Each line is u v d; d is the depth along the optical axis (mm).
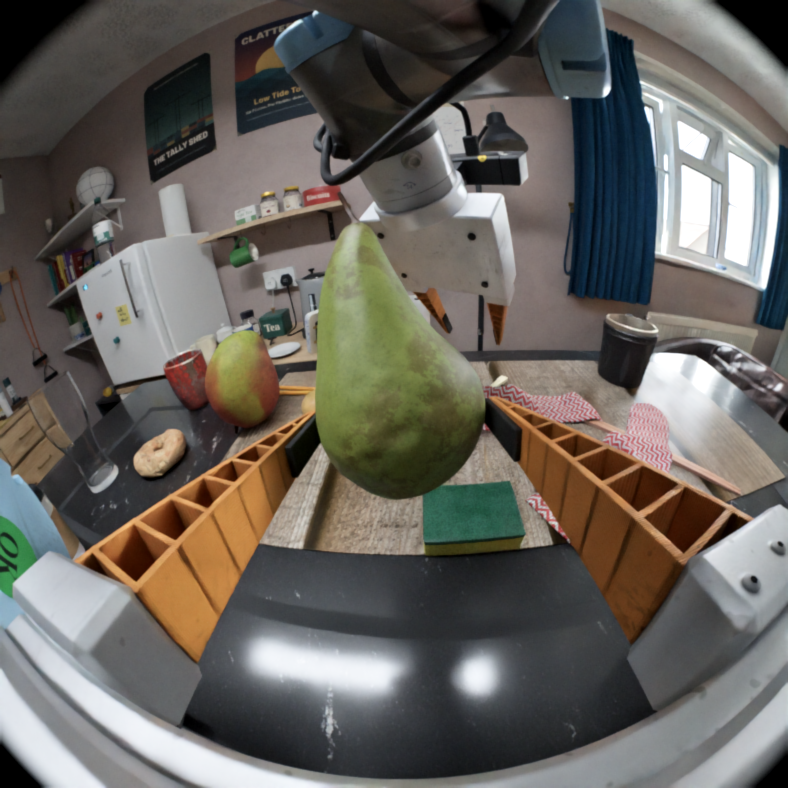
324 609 185
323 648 159
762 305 871
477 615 173
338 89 87
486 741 96
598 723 86
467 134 168
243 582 201
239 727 100
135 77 403
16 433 562
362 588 199
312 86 87
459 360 86
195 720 96
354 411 74
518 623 162
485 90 72
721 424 281
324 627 172
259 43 479
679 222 898
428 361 78
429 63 60
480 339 1116
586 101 559
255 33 437
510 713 109
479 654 148
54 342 969
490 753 89
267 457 64
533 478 65
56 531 60
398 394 72
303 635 166
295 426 87
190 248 871
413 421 73
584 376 432
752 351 1126
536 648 143
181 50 394
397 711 120
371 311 78
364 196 948
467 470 292
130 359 819
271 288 1108
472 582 195
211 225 973
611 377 400
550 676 124
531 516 235
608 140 641
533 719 102
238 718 106
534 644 146
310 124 760
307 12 403
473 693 126
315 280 889
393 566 214
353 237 83
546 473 58
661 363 456
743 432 255
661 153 749
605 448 50
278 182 896
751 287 888
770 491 165
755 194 610
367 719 116
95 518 244
